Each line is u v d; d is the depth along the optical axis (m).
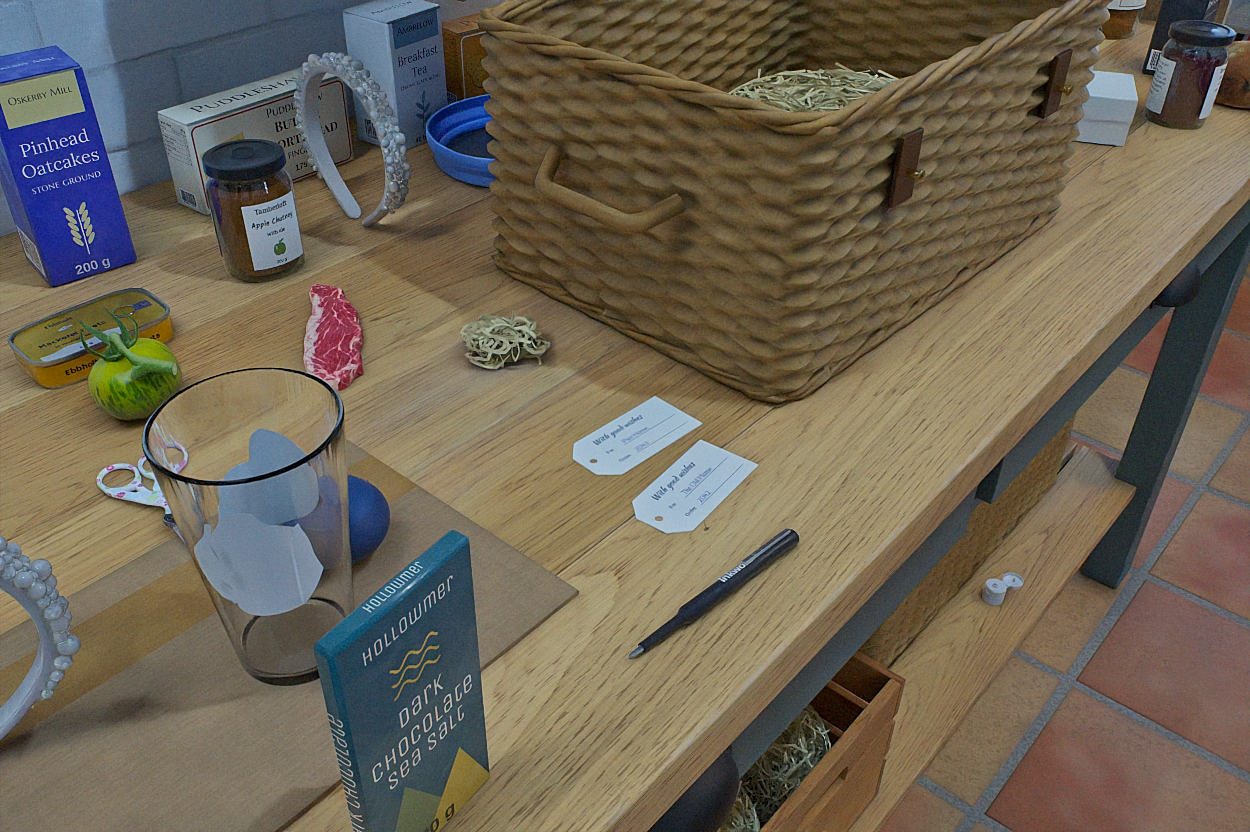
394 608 0.406
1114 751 1.568
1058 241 0.977
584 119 0.776
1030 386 0.794
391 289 0.899
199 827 0.499
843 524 0.672
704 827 0.623
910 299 0.849
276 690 0.562
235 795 0.512
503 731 0.547
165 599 0.613
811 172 0.674
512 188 0.861
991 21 0.991
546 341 0.815
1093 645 1.731
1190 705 1.635
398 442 0.735
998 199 0.890
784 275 0.715
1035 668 1.690
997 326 0.860
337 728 0.410
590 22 0.906
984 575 1.555
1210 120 1.212
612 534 0.664
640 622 0.606
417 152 1.126
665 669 0.580
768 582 0.632
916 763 1.301
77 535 0.659
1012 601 1.515
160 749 0.532
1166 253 0.960
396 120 0.895
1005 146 0.855
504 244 0.905
